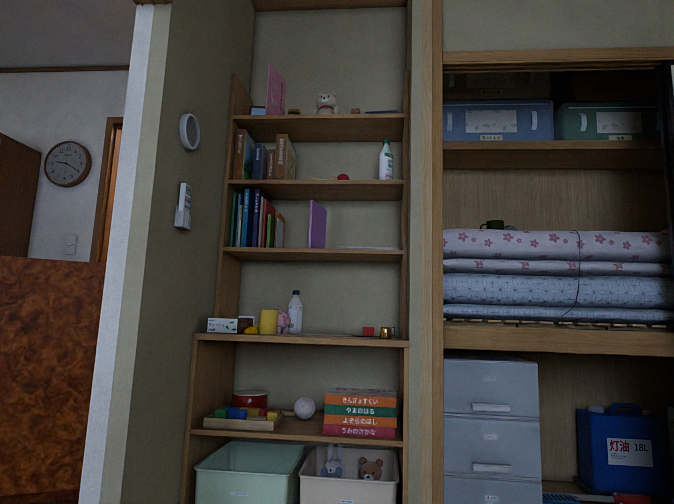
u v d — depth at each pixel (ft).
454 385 6.129
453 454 5.988
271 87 7.256
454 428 6.039
